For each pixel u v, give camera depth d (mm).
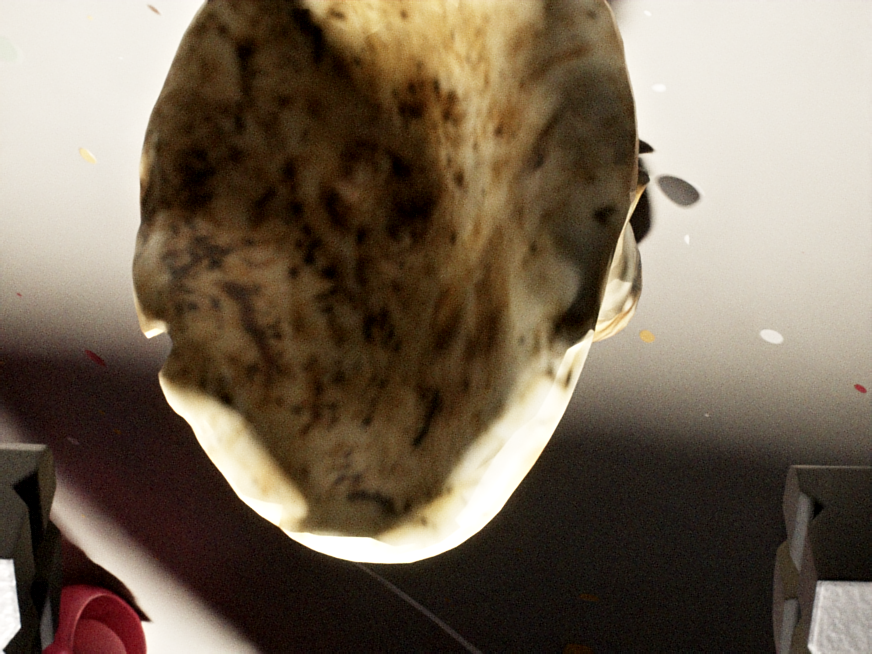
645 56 221
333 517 214
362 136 225
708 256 246
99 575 445
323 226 227
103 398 365
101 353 350
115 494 401
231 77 229
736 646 329
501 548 339
